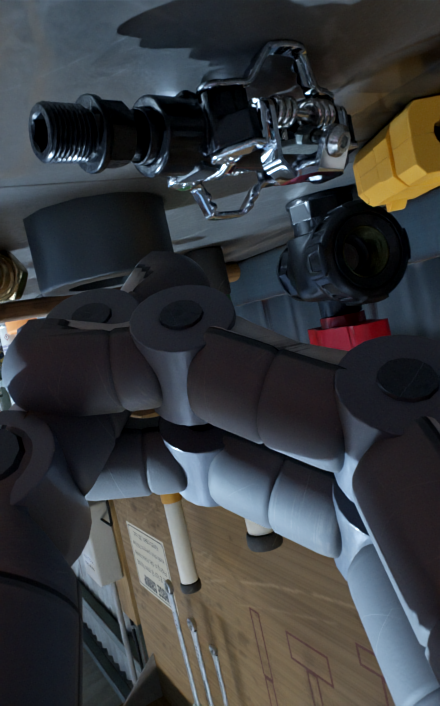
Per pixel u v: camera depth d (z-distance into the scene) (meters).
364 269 0.411
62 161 0.144
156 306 0.089
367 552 0.081
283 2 0.144
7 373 0.088
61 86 0.163
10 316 0.468
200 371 0.081
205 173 0.168
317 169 0.160
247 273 0.793
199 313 0.086
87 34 0.139
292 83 0.197
